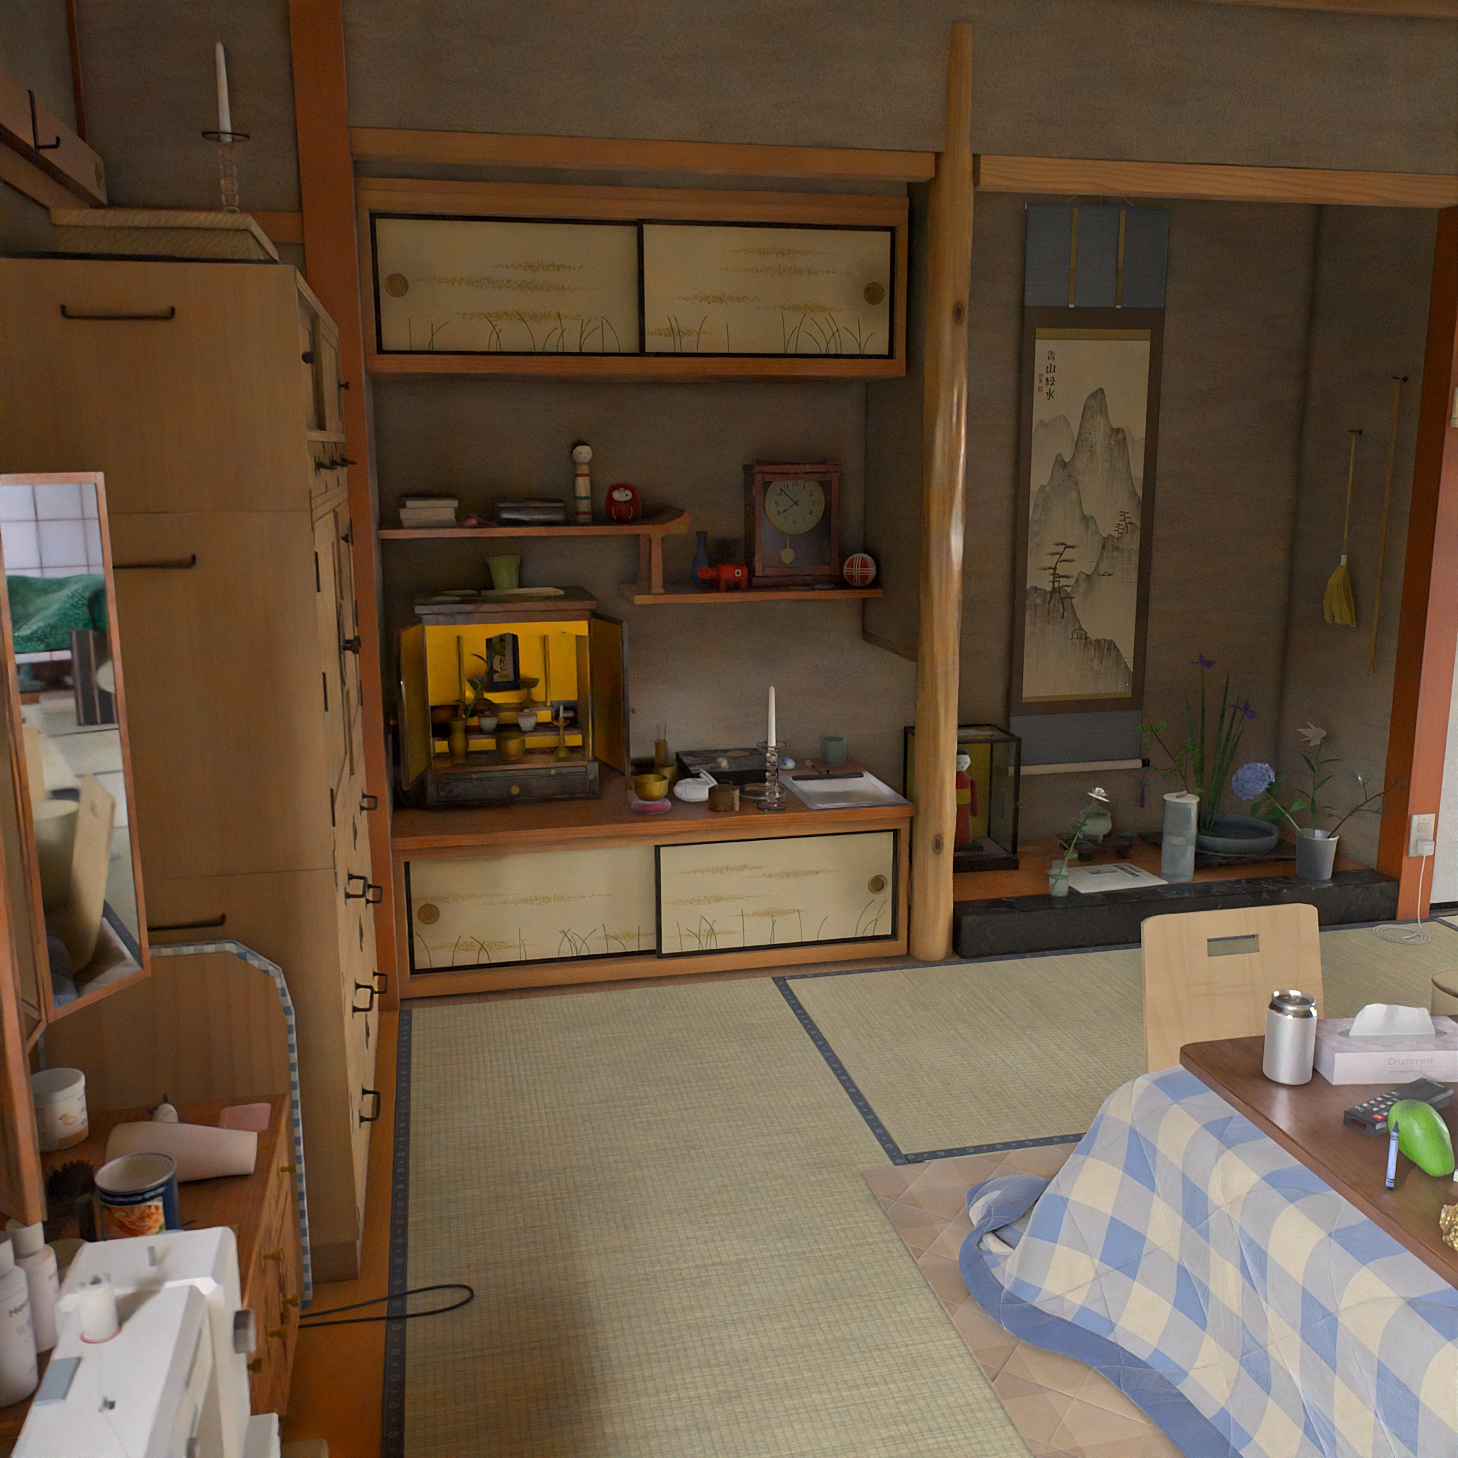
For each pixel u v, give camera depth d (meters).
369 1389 1.971
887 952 3.632
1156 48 3.258
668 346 3.323
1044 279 3.910
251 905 2.074
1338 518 4.052
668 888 3.483
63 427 1.889
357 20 2.876
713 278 3.315
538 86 2.978
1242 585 4.264
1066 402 3.998
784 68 3.082
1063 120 3.243
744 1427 1.893
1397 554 3.813
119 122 2.817
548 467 3.733
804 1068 2.983
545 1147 2.651
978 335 3.923
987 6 3.152
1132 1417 1.897
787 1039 3.129
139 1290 1.102
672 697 3.937
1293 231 4.069
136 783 2.003
